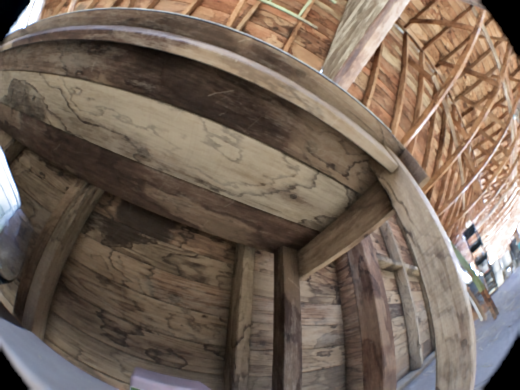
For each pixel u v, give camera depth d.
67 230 0.360
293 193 0.463
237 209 0.509
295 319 0.458
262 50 0.255
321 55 1.897
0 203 0.095
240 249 0.661
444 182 2.920
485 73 1.232
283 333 0.421
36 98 0.232
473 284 0.996
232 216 0.529
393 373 0.368
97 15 0.153
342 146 0.369
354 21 1.415
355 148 0.369
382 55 2.050
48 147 0.359
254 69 0.214
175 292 0.511
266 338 0.530
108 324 0.339
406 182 0.273
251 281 0.562
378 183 0.408
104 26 0.156
